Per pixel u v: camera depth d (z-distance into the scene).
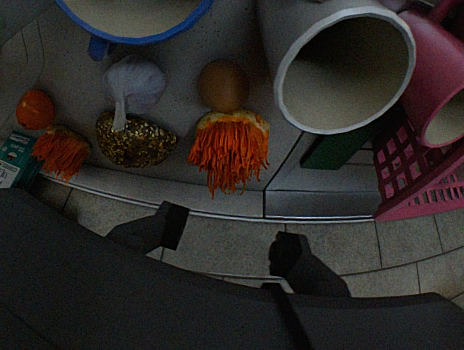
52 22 0.191
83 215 0.345
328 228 0.274
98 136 0.263
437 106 0.063
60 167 0.320
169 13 0.095
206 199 0.343
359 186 0.282
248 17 0.149
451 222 0.175
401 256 0.189
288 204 0.311
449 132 0.074
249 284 0.241
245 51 0.170
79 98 0.267
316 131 0.096
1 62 0.253
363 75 0.092
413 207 0.145
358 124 0.086
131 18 0.098
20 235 0.052
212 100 0.152
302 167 0.258
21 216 0.060
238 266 0.264
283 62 0.076
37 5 0.179
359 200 0.282
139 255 0.058
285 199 0.319
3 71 0.267
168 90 0.222
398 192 0.132
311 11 0.067
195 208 0.334
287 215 0.298
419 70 0.079
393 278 0.170
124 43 0.087
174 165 0.334
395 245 0.208
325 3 0.064
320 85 0.116
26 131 0.390
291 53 0.072
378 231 0.239
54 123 0.332
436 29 0.071
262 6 0.117
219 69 0.153
